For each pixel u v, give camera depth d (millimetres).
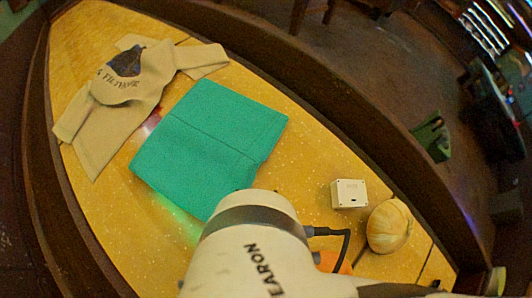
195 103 275
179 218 237
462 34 2378
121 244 209
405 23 2716
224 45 418
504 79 1277
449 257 380
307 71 339
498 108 1134
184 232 234
